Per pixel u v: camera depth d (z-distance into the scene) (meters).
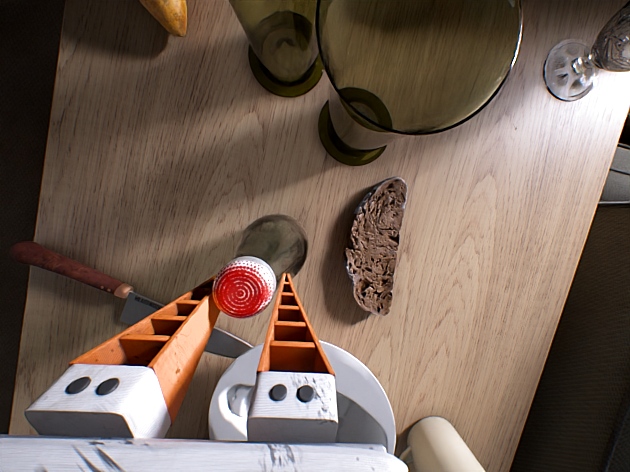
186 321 0.088
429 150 0.303
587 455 0.332
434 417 0.336
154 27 0.269
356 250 0.295
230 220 0.296
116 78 0.272
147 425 0.068
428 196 0.308
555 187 0.318
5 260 0.990
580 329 0.367
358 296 0.300
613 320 0.332
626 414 0.309
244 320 0.310
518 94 0.302
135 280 0.296
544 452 0.376
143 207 0.288
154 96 0.276
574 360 0.364
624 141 0.592
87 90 0.271
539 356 0.342
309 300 0.312
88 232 0.287
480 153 0.307
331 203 0.301
